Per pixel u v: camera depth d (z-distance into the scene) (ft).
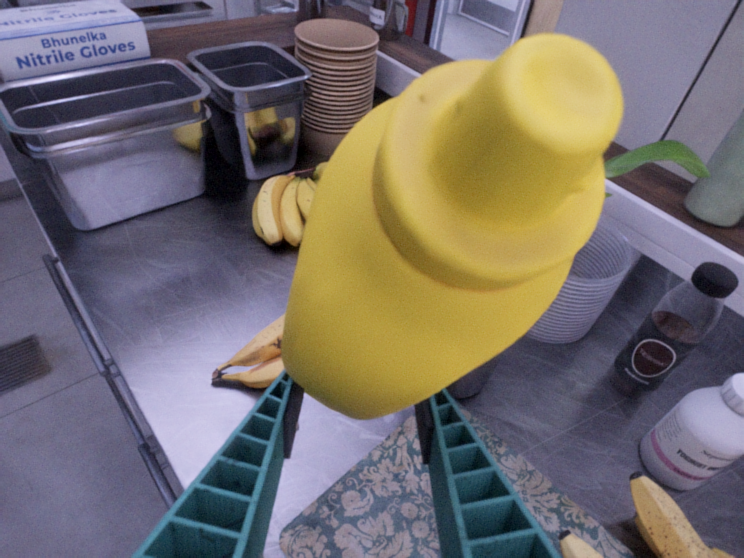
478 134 0.216
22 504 4.188
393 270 0.297
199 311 2.133
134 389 1.835
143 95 2.534
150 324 2.055
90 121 2.011
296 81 2.500
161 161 2.380
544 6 11.597
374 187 0.285
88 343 2.315
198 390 1.862
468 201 0.244
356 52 2.702
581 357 2.182
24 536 4.020
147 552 0.305
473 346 0.322
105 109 2.453
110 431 4.731
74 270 2.223
